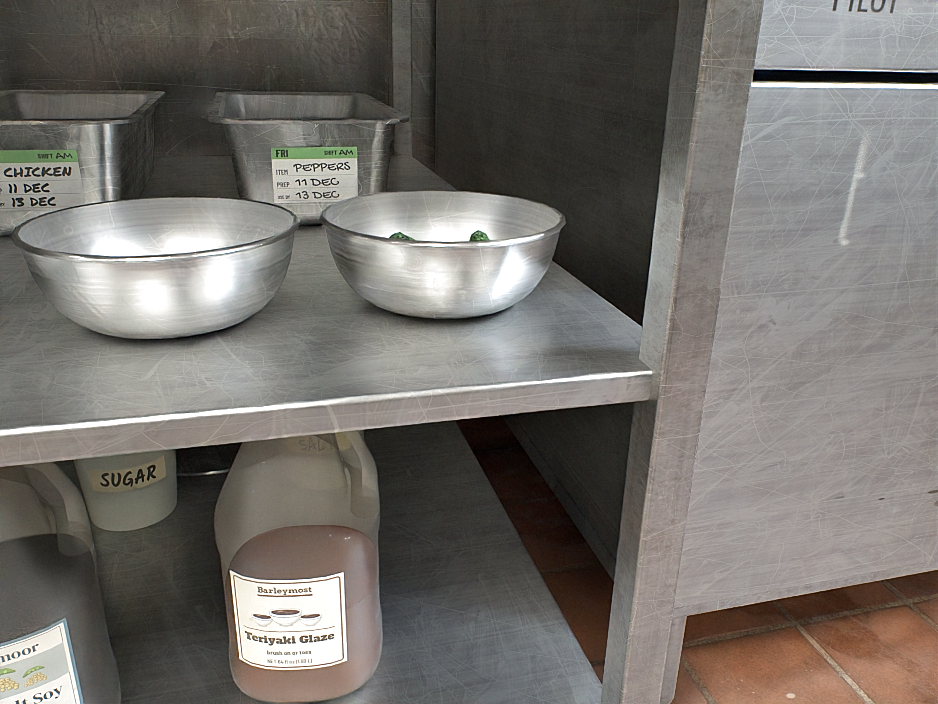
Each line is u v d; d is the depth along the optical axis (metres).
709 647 0.881
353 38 1.225
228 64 1.191
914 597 0.970
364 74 1.249
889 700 0.817
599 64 0.676
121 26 1.136
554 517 1.111
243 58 1.194
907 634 0.909
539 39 0.807
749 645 0.886
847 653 0.878
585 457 0.774
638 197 0.627
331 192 0.717
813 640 0.896
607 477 0.727
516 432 0.984
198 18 1.158
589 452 0.763
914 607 0.953
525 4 0.838
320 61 1.224
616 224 0.668
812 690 0.826
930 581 1.000
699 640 0.891
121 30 1.137
